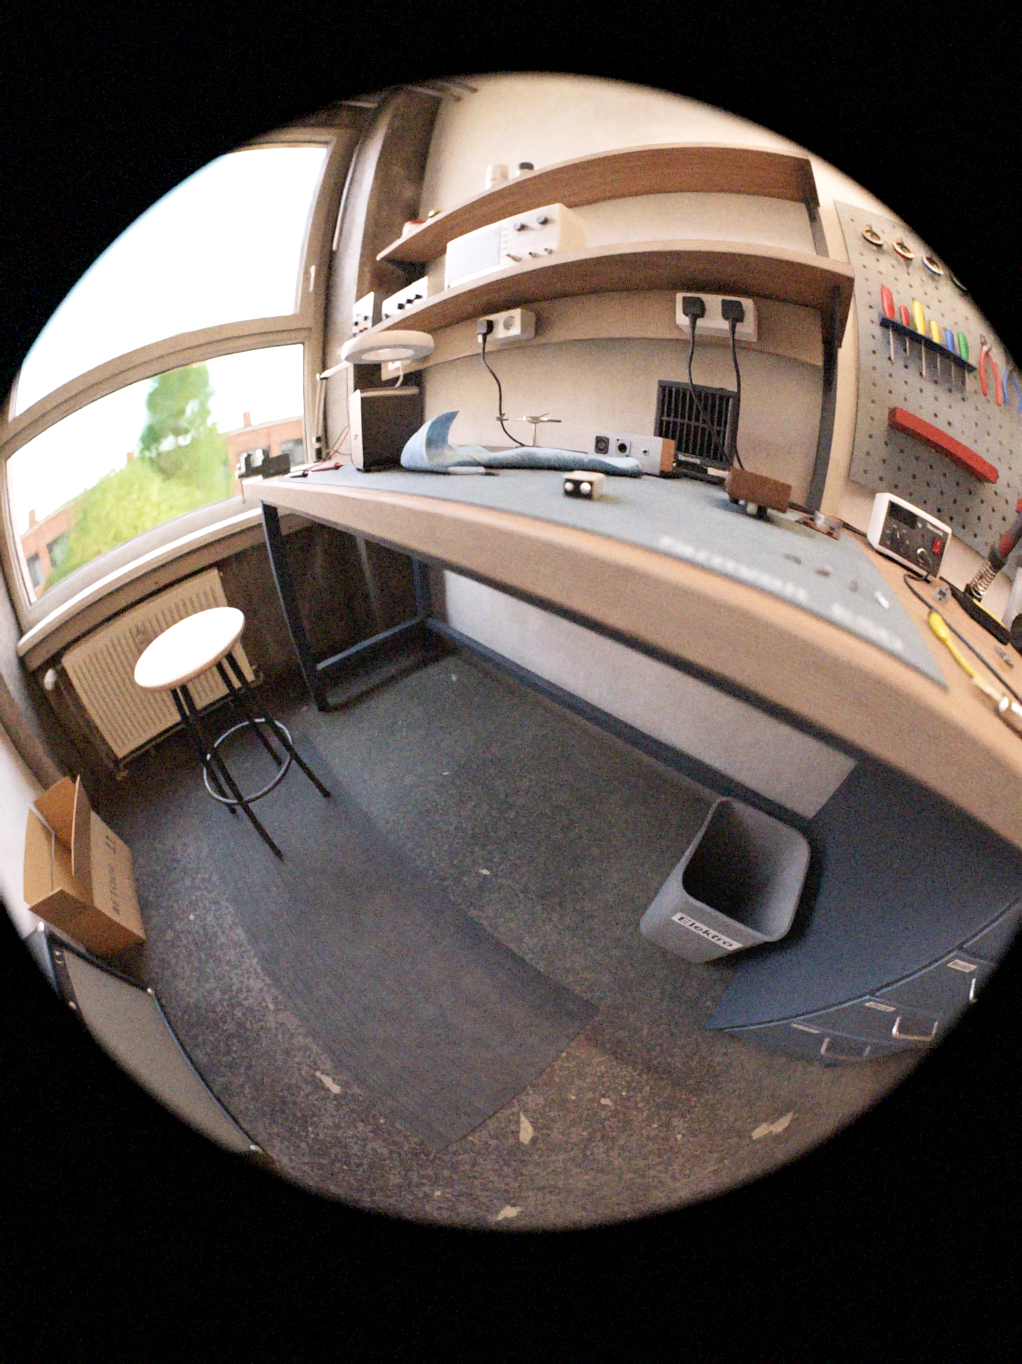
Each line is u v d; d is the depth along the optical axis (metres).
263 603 1.328
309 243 0.619
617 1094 0.334
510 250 0.397
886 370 0.263
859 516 0.472
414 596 1.664
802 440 0.495
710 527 0.231
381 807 0.997
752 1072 0.287
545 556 0.198
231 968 0.468
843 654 0.108
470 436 1.084
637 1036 0.463
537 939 0.700
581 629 1.126
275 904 0.668
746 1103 0.207
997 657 0.114
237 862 0.737
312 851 0.832
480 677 1.538
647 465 0.483
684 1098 0.284
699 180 0.194
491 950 0.669
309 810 0.944
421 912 0.737
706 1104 0.249
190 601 0.962
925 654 0.102
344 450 1.195
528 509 0.229
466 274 0.473
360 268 0.709
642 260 0.299
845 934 0.278
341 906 0.715
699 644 0.156
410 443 0.391
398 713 1.339
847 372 0.343
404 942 0.663
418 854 0.882
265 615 1.355
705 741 0.964
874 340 0.243
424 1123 0.257
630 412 0.726
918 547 0.263
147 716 0.897
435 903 0.764
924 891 0.163
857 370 0.323
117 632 0.723
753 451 0.582
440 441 0.439
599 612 0.189
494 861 0.881
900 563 0.328
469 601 1.452
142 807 0.759
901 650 0.104
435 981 0.589
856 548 0.299
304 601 1.491
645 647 0.235
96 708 0.683
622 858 0.885
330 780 1.050
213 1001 0.358
